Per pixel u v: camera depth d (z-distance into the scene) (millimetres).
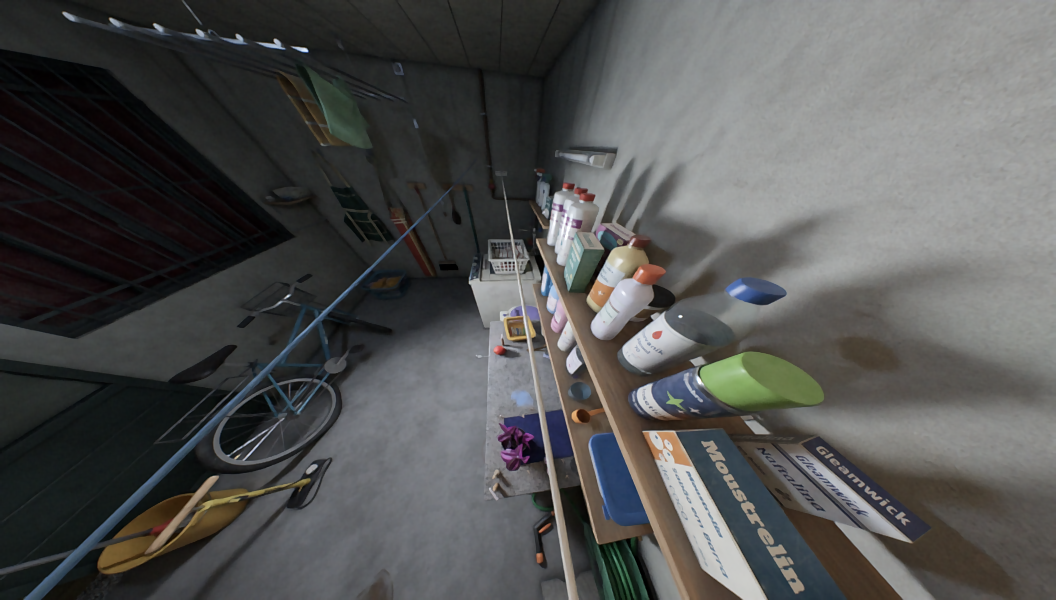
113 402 906
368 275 2689
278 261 1632
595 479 446
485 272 1646
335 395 1509
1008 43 143
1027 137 139
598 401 585
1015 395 148
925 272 177
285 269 1679
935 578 182
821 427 244
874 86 194
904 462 193
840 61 212
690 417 213
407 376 1757
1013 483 151
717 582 178
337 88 814
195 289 1186
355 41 1071
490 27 848
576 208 475
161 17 971
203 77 1259
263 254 1534
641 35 484
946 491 175
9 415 729
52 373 784
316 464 1237
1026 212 141
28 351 765
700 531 183
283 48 581
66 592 875
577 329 417
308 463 1260
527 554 1030
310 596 902
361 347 1641
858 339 213
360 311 2363
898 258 188
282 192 1620
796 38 241
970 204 158
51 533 769
